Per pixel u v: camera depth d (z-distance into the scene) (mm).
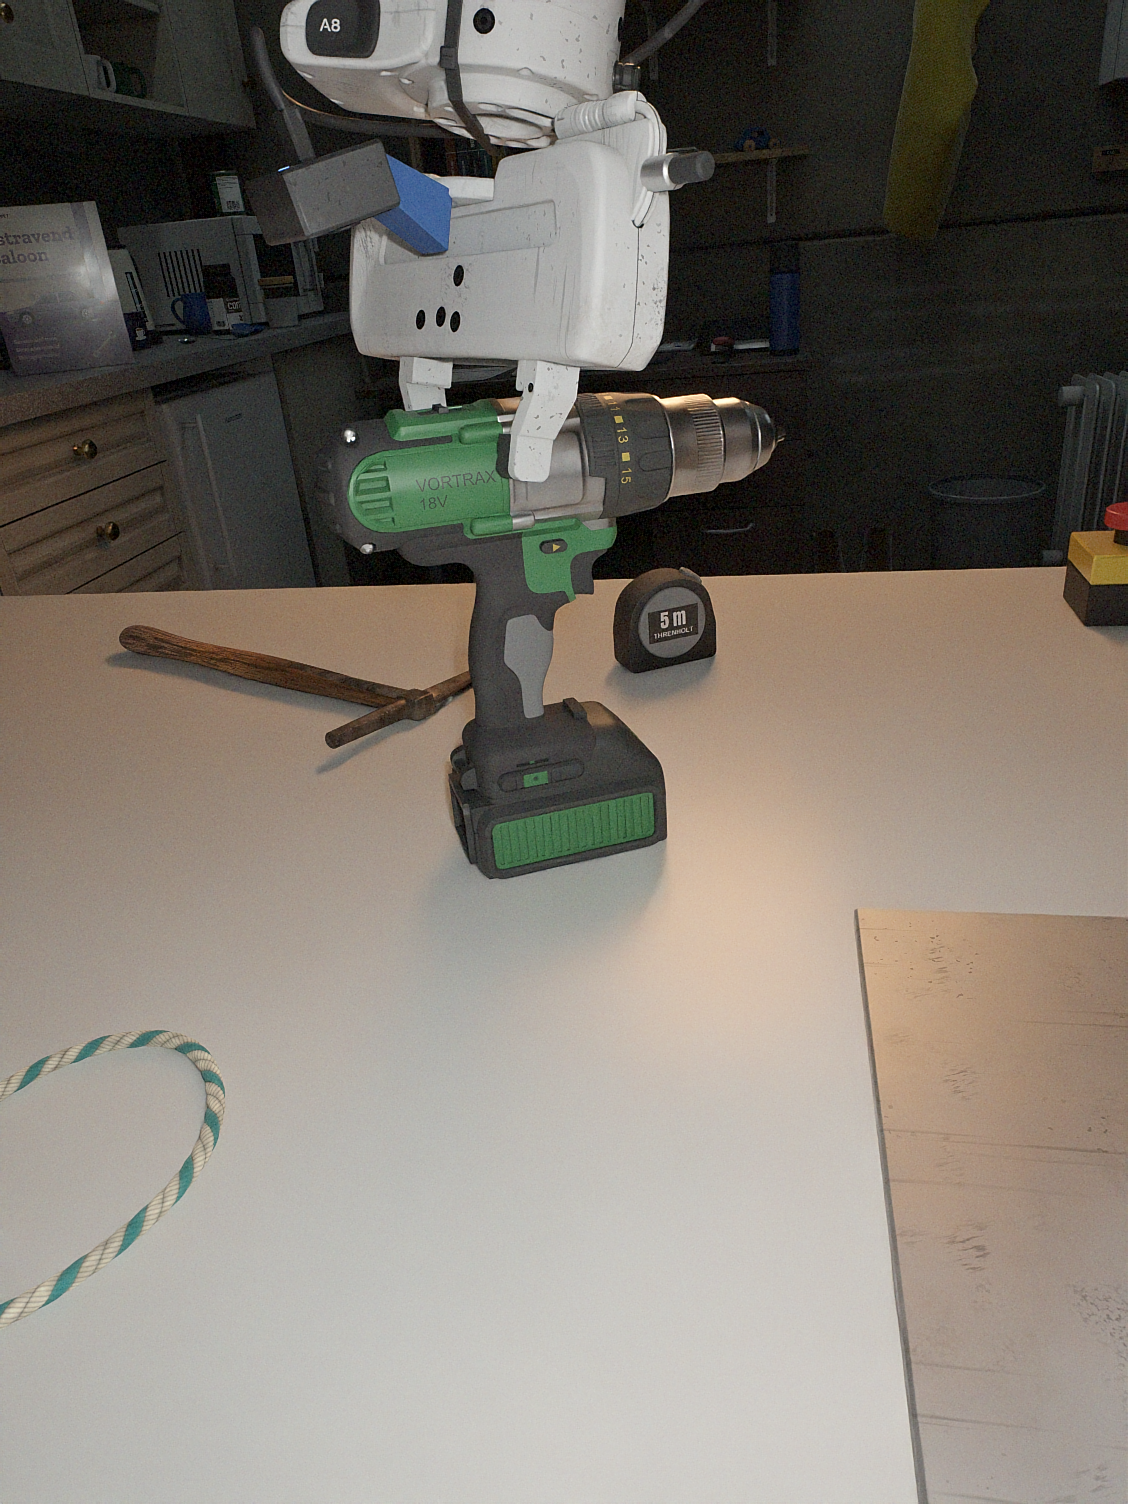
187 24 2693
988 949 435
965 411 3139
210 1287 331
